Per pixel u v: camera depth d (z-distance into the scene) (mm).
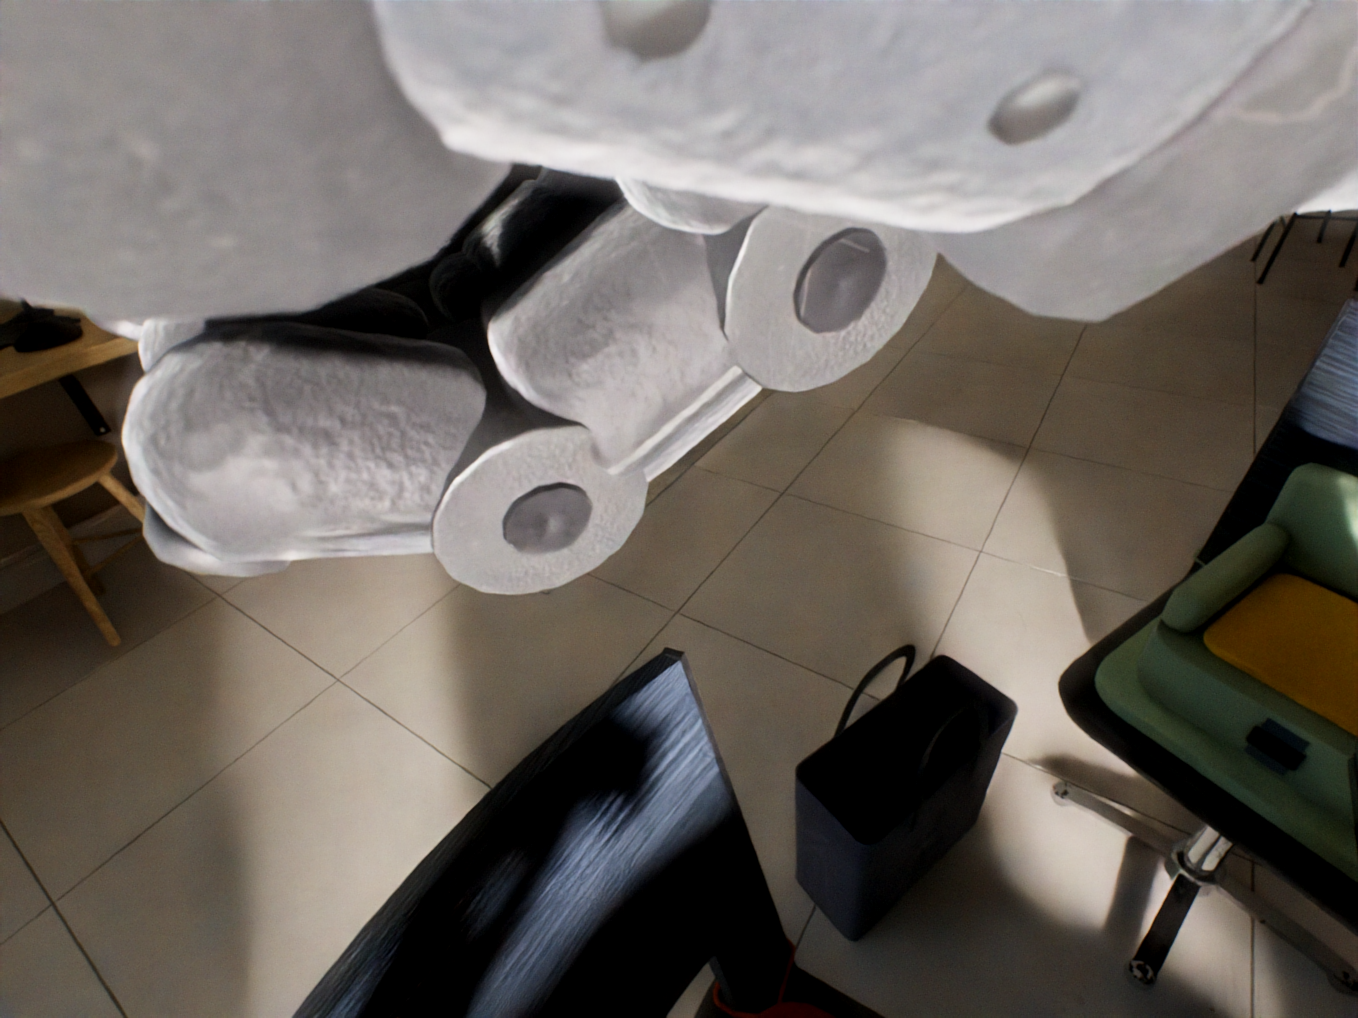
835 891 1046
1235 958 1036
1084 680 924
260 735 1522
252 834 1330
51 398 1914
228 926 1192
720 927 584
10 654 1803
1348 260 3330
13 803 1430
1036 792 1273
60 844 1345
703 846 541
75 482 1612
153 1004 1102
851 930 1073
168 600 1933
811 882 1125
